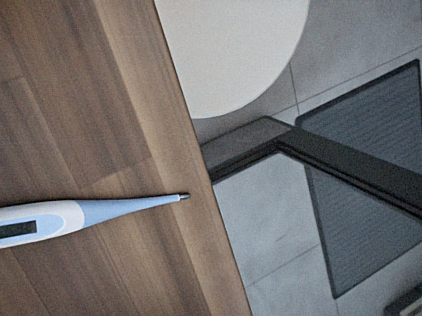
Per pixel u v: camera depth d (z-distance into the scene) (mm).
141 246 234
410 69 1606
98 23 191
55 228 199
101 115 203
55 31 184
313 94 1450
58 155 200
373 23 1473
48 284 217
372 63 1524
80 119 200
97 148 207
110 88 201
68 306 225
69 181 206
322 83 1453
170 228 239
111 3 191
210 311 270
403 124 1677
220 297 270
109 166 212
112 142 209
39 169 198
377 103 1583
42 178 200
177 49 513
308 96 1444
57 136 197
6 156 190
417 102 1675
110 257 228
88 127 202
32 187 199
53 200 205
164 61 209
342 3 1392
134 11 196
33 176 198
